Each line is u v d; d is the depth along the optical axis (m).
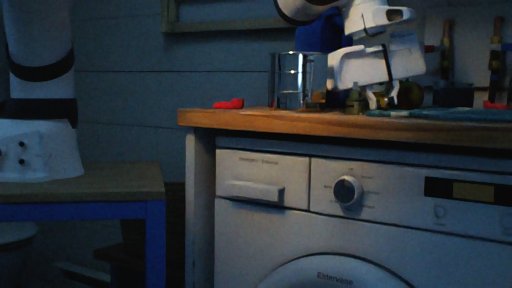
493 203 0.909
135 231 1.822
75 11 2.440
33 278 2.717
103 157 2.407
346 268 1.023
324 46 1.388
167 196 2.085
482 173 0.918
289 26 1.809
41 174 1.074
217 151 1.213
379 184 1.015
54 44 1.071
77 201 0.973
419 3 1.622
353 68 1.142
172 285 2.116
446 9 1.563
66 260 2.593
